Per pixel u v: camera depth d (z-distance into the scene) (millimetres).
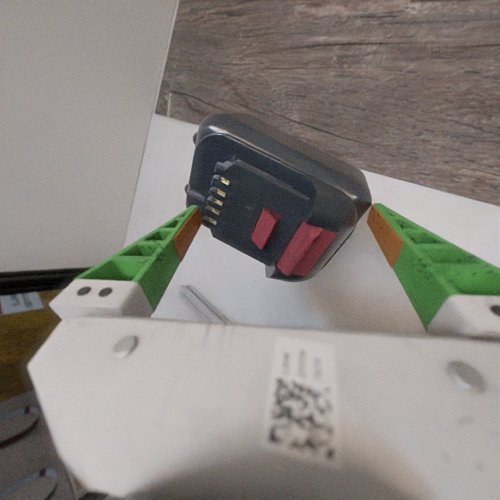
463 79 166
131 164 436
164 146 399
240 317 304
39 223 375
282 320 266
